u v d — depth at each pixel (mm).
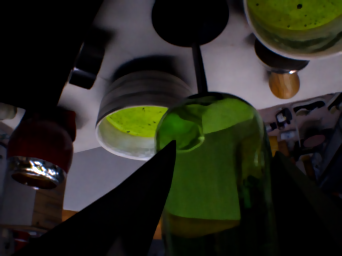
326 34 158
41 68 159
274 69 200
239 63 263
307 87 300
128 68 264
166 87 223
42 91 181
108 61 252
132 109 266
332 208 59
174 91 225
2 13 110
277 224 85
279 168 88
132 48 238
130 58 251
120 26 213
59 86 178
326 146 2148
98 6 121
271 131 1855
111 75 272
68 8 119
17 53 142
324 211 58
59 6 116
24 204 1815
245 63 263
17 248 1700
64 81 174
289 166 82
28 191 1866
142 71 236
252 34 225
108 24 209
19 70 157
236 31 223
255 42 214
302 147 1945
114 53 243
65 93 294
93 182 809
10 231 1827
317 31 164
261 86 300
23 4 109
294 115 1654
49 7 115
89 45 189
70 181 774
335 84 292
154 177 74
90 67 187
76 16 125
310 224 61
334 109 1488
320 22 161
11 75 160
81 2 117
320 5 146
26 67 155
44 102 194
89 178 810
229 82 292
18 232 1755
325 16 155
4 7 107
